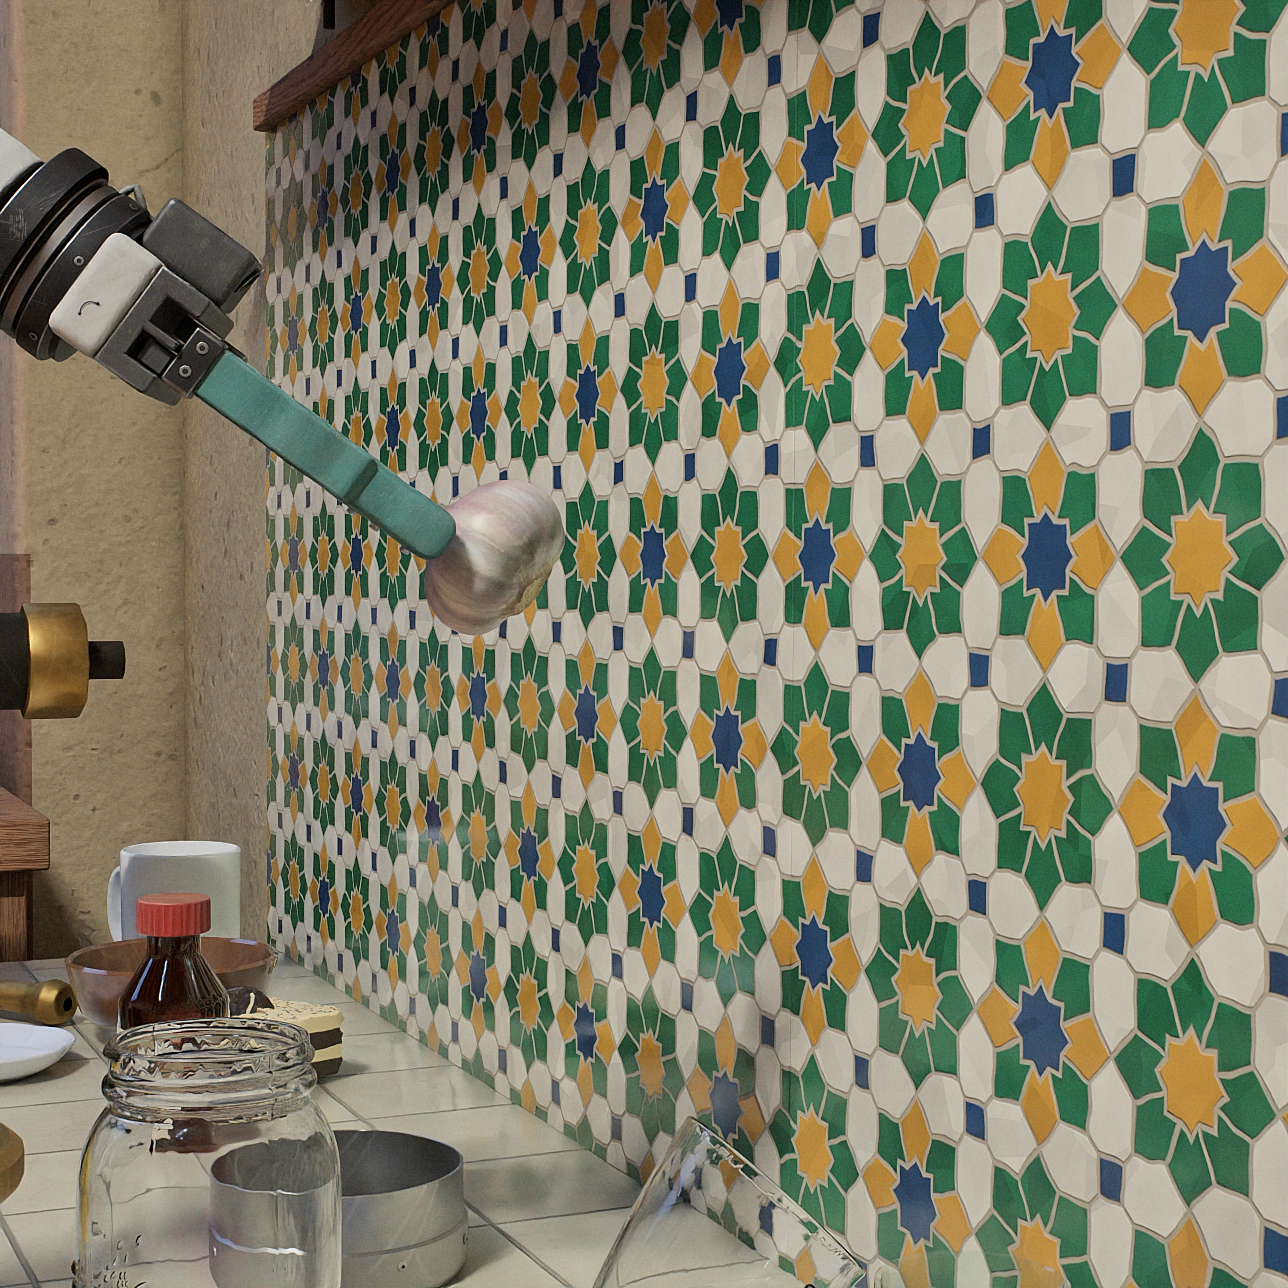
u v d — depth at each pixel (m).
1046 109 0.731
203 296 0.723
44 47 1.950
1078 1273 0.723
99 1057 1.310
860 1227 0.855
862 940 0.851
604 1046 1.087
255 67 1.751
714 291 0.963
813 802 0.886
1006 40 0.752
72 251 0.727
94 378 1.979
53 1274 0.914
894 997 0.829
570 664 1.121
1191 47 0.662
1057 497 0.728
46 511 1.966
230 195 1.832
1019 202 0.747
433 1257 0.892
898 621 0.823
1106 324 0.703
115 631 1.995
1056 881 0.732
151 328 0.722
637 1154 1.051
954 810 0.789
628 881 1.057
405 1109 1.190
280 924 1.657
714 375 0.964
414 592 1.352
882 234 0.830
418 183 1.335
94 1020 1.327
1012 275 0.751
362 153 1.440
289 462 0.732
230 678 1.853
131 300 0.721
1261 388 0.635
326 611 1.532
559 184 1.127
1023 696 0.748
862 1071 0.852
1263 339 0.634
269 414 0.731
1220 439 0.652
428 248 1.319
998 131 0.758
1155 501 0.681
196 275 0.746
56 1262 0.930
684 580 0.995
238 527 1.821
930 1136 0.807
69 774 1.983
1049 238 0.731
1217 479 0.653
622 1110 1.067
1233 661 0.648
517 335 1.185
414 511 0.739
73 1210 1.004
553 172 1.134
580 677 1.109
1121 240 0.695
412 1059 1.308
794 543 0.898
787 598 0.904
